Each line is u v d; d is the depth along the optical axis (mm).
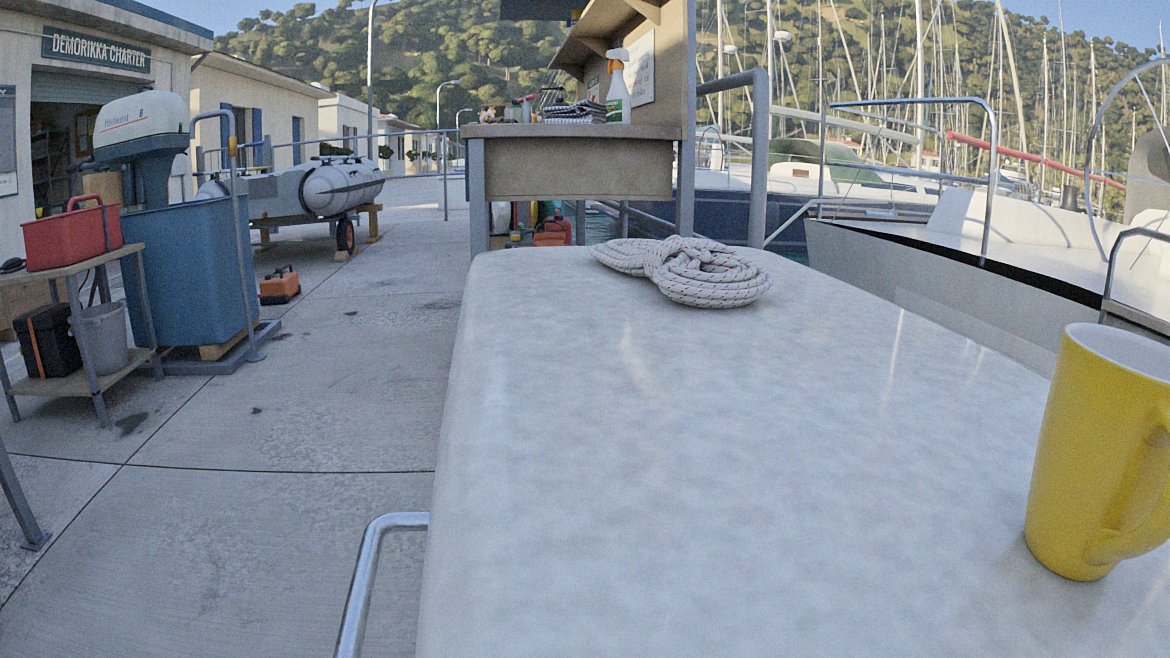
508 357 445
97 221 1400
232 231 2034
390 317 2666
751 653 163
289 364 2033
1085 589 148
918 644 151
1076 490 151
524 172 1382
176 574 860
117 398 1618
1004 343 1482
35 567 731
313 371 1971
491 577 208
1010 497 227
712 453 300
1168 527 93
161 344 1907
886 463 277
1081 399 151
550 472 283
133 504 1049
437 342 2311
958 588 174
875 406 349
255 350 2067
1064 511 157
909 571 191
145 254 1780
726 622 179
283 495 1194
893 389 376
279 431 1504
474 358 457
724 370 419
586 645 171
